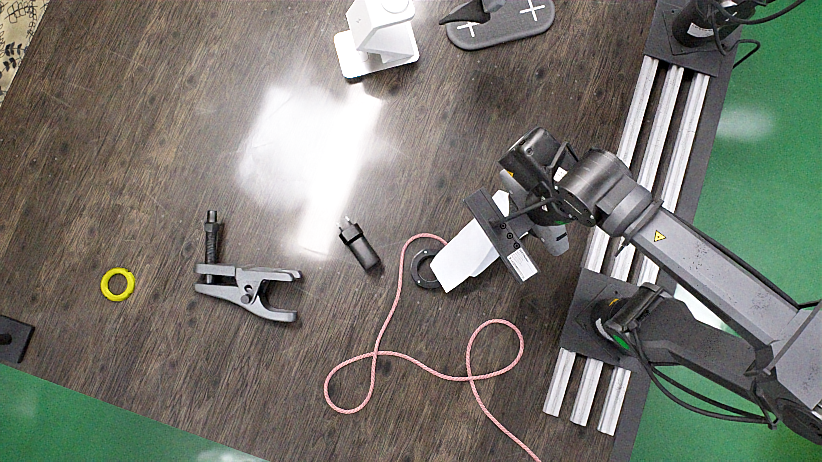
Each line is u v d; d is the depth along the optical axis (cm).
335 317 91.8
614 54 98.8
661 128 95.1
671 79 96.0
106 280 91.8
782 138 178.1
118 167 95.3
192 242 93.5
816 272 171.9
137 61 98.1
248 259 93.1
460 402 90.0
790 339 48.1
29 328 90.1
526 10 98.5
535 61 98.5
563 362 89.0
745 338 51.1
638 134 96.7
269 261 93.1
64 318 91.6
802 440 164.5
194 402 89.7
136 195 94.6
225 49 98.5
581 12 99.9
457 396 90.1
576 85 97.9
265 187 94.9
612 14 99.9
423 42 98.9
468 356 90.5
